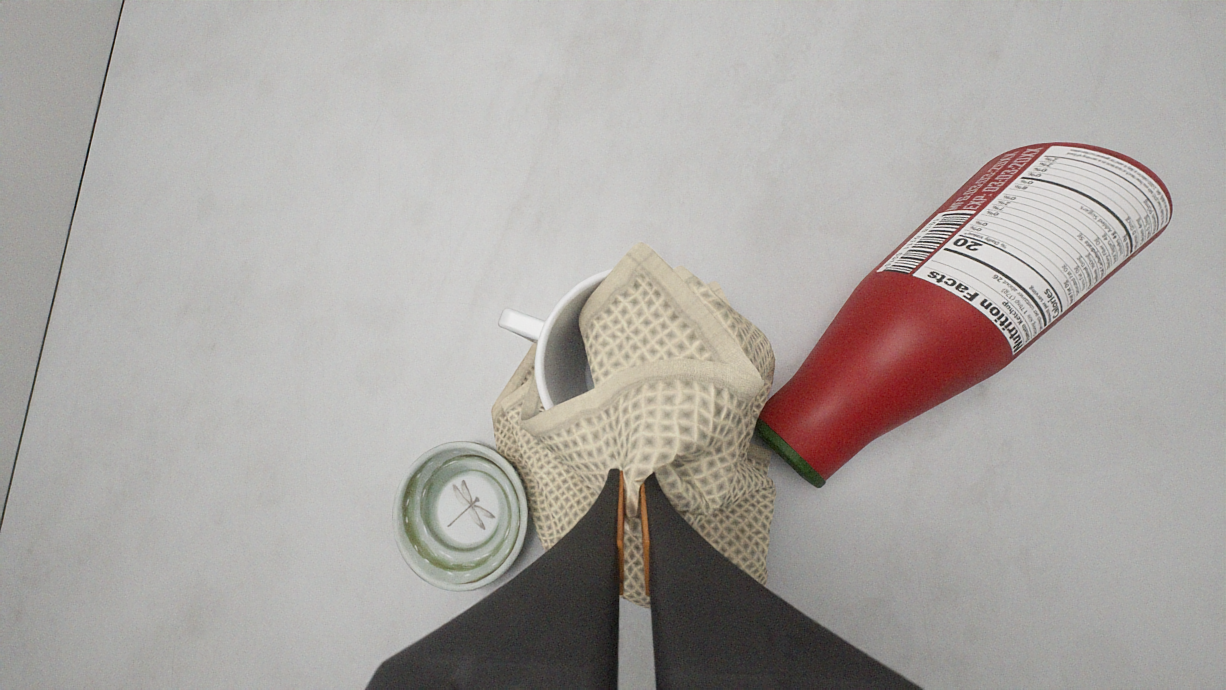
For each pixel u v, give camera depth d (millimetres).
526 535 273
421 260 311
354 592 283
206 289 333
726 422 126
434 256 310
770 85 293
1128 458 234
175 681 291
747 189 285
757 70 296
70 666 303
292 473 301
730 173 288
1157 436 234
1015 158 199
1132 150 256
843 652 60
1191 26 262
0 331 324
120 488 318
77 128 363
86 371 337
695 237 285
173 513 309
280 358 315
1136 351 241
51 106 346
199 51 369
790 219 278
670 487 129
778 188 282
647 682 251
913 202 269
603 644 64
